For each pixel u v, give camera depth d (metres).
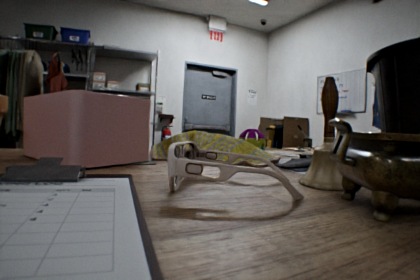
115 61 3.706
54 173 0.285
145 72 3.910
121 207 0.207
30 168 0.286
